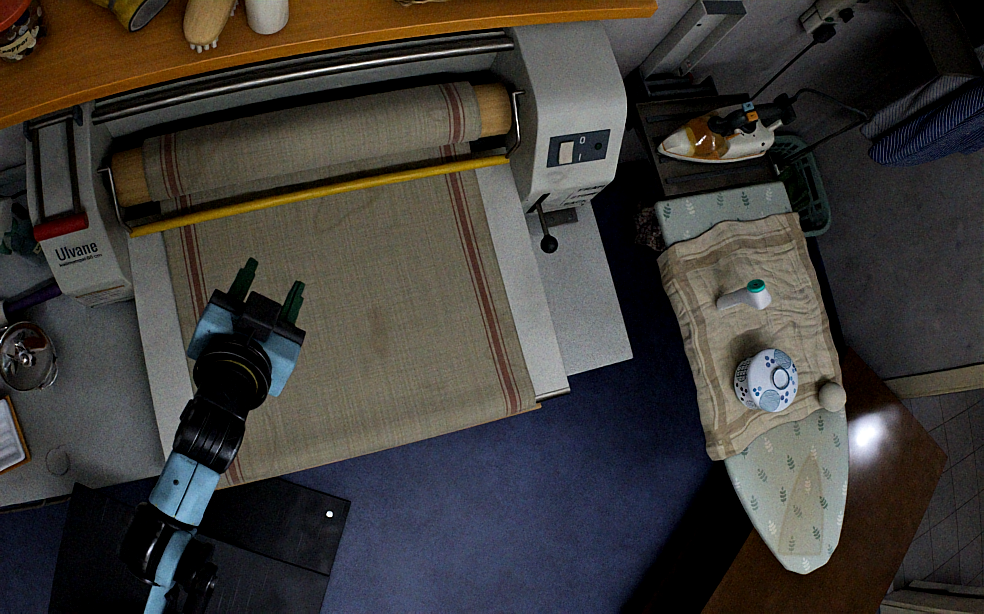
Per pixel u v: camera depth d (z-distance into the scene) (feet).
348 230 3.828
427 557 6.467
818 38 4.464
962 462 8.190
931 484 6.258
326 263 3.766
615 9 2.566
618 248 7.467
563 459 6.928
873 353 7.277
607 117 3.691
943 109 3.946
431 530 6.522
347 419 3.652
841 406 4.331
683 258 4.425
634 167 7.685
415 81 3.999
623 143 6.765
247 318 1.946
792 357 4.490
